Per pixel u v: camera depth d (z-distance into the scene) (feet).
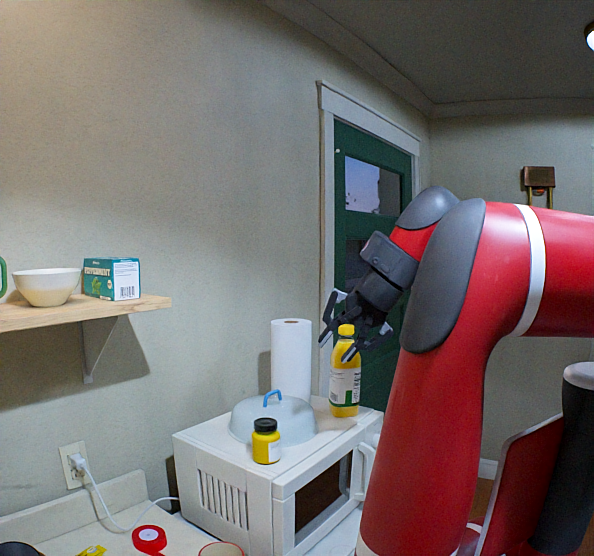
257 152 4.207
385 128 6.499
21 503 2.345
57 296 2.179
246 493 2.727
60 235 2.636
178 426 3.598
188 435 3.127
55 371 2.647
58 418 2.657
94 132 2.756
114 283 2.442
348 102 5.512
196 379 3.755
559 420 1.191
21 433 2.406
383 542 1.062
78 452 2.758
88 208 2.798
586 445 1.084
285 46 4.426
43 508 2.389
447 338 0.915
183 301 3.592
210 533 3.055
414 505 0.994
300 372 3.694
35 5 2.133
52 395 2.624
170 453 3.525
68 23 2.390
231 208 3.979
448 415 0.929
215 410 3.965
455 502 0.986
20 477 2.366
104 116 2.802
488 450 8.136
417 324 0.985
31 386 2.489
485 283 0.874
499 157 7.587
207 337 3.841
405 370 1.029
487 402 8.141
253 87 4.072
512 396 7.795
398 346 7.661
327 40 5.063
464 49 5.269
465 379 0.910
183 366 3.626
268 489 2.540
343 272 5.751
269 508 2.553
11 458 2.324
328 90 5.094
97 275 2.554
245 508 2.753
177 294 3.535
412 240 2.198
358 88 5.846
